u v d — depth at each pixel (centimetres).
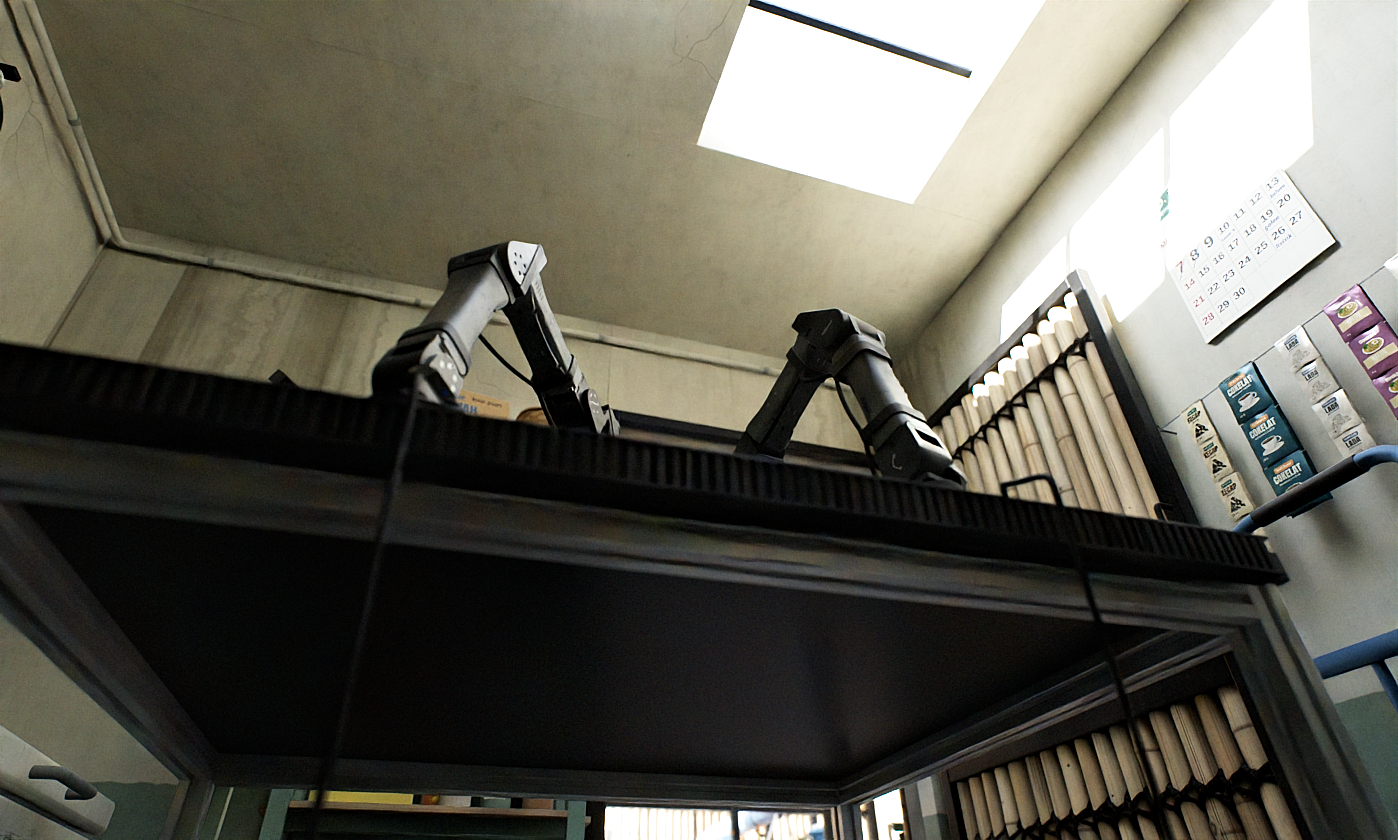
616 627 89.9
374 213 241.2
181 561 74.3
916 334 291.6
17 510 64.5
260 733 123.5
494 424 61.4
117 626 86.3
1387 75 145.7
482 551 63.9
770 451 121.3
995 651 99.4
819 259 260.6
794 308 279.3
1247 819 139.0
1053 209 230.4
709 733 128.4
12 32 183.0
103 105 210.3
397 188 233.9
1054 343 208.4
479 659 97.7
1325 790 72.1
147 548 72.0
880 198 240.6
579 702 113.1
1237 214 169.7
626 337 283.3
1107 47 202.4
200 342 229.8
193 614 84.6
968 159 229.6
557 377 111.2
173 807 126.6
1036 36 199.7
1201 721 152.5
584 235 250.3
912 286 271.4
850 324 108.7
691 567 67.3
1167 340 183.4
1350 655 109.0
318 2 189.4
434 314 86.3
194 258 240.7
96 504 56.7
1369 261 143.1
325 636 90.6
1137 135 202.7
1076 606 77.5
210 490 56.0
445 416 60.5
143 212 239.0
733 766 148.3
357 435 57.7
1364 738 131.9
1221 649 87.3
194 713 114.1
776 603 85.2
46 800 129.3
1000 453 221.3
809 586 70.8
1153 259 191.3
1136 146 202.5
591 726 123.6
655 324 284.6
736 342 293.4
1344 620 137.6
